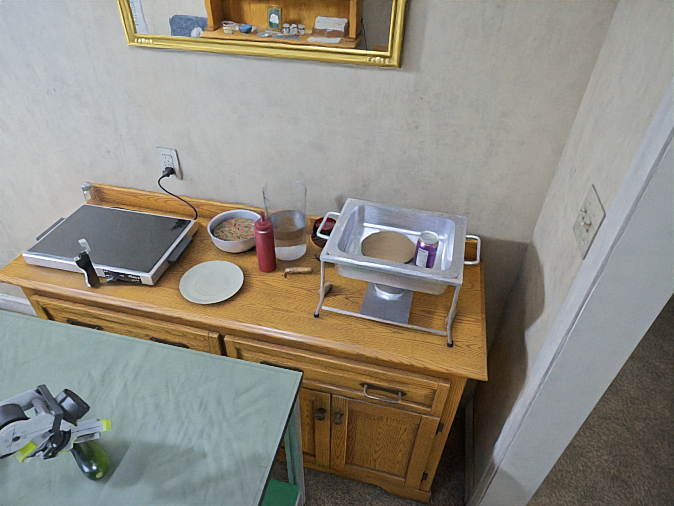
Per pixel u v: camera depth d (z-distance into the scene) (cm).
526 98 111.5
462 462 174.7
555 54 104.1
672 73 68.4
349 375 124.2
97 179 164.0
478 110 116.1
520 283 139.4
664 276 78.7
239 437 100.5
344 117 126.2
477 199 131.9
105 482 92.5
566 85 107.6
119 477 93.4
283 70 122.1
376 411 131.3
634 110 79.3
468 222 137.4
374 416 134.3
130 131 147.1
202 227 153.1
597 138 94.8
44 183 172.1
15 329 124.4
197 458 96.6
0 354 117.7
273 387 110.7
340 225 118.2
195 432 101.3
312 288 130.1
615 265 79.7
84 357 117.2
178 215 158.6
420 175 131.6
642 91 77.4
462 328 118.7
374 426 136.8
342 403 133.0
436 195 134.4
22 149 163.8
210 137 141.0
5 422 73.3
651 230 74.1
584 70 104.7
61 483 92.3
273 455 97.3
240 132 137.3
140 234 141.1
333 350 121.6
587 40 100.9
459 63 110.3
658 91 71.8
